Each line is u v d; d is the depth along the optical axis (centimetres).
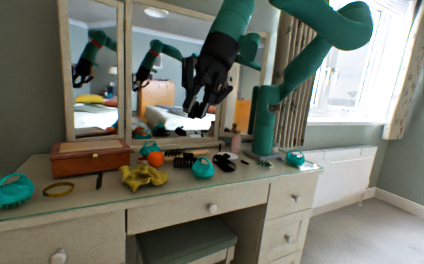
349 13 50.6
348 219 180.7
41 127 79.0
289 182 82.3
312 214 179.1
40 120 78.4
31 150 79.3
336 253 139.5
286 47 108.5
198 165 68.7
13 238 43.8
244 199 72.9
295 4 45.3
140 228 56.9
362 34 49.6
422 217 192.5
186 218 63.3
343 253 140.1
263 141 93.0
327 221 175.0
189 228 88.9
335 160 162.8
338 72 172.6
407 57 171.0
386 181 218.3
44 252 47.2
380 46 197.6
